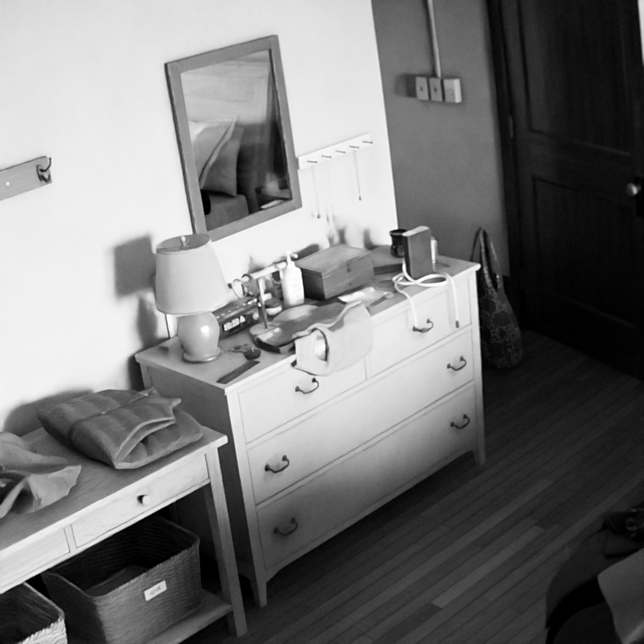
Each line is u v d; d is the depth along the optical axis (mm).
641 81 4169
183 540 3660
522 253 5346
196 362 3659
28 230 3482
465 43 5088
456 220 5614
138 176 3677
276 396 3620
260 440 3626
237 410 3531
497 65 4971
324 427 3797
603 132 4518
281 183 4043
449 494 4281
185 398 3708
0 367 3550
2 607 3617
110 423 3361
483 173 5342
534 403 4815
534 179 5076
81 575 3777
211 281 3521
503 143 5141
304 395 3697
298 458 3758
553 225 5066
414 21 5279
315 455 3805
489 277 5271
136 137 3631
